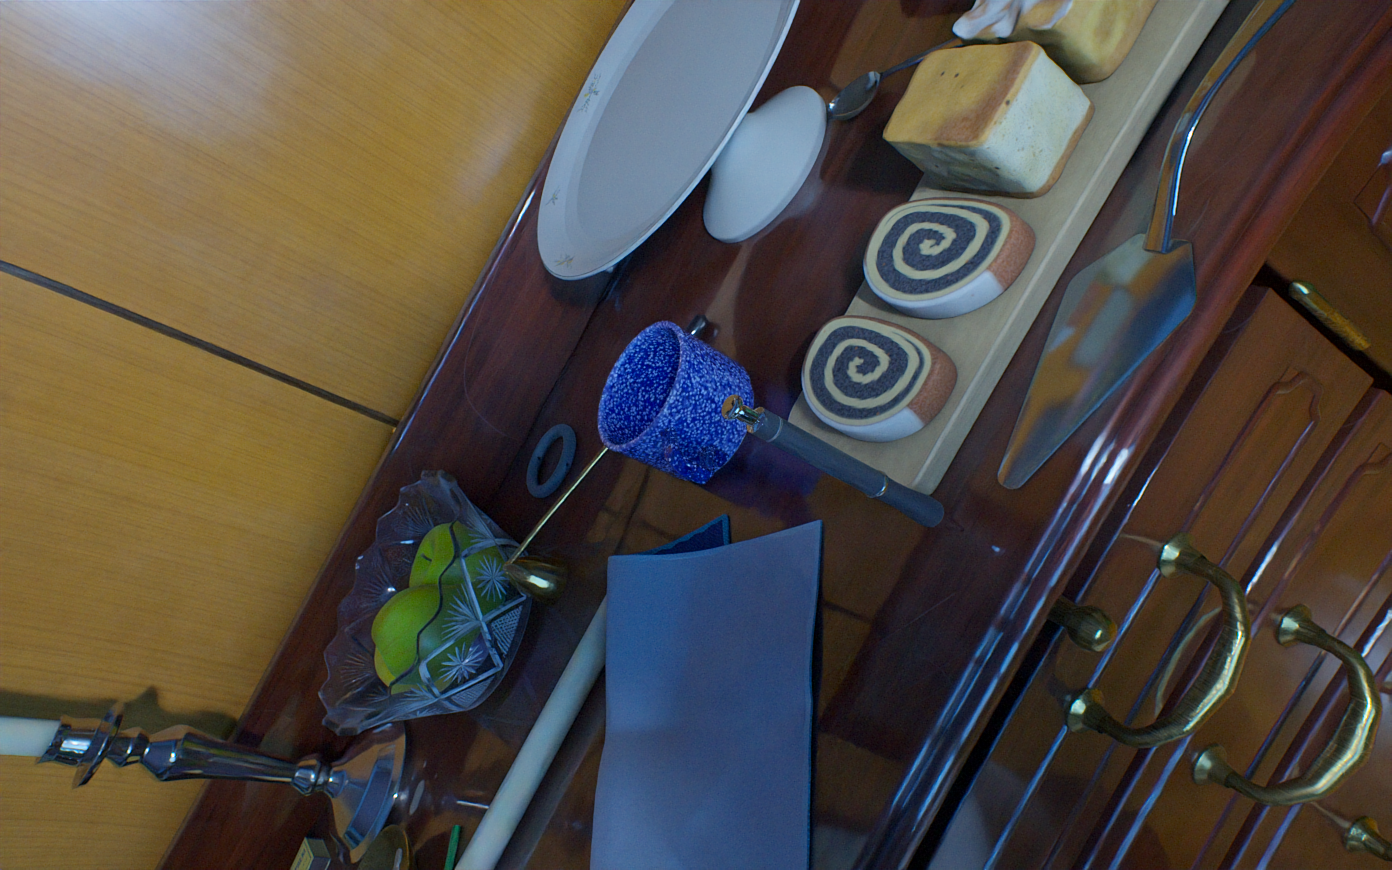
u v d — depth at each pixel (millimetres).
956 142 411
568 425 763
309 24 697
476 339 772
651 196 582
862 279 527
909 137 439
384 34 720
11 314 674
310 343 760
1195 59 409
